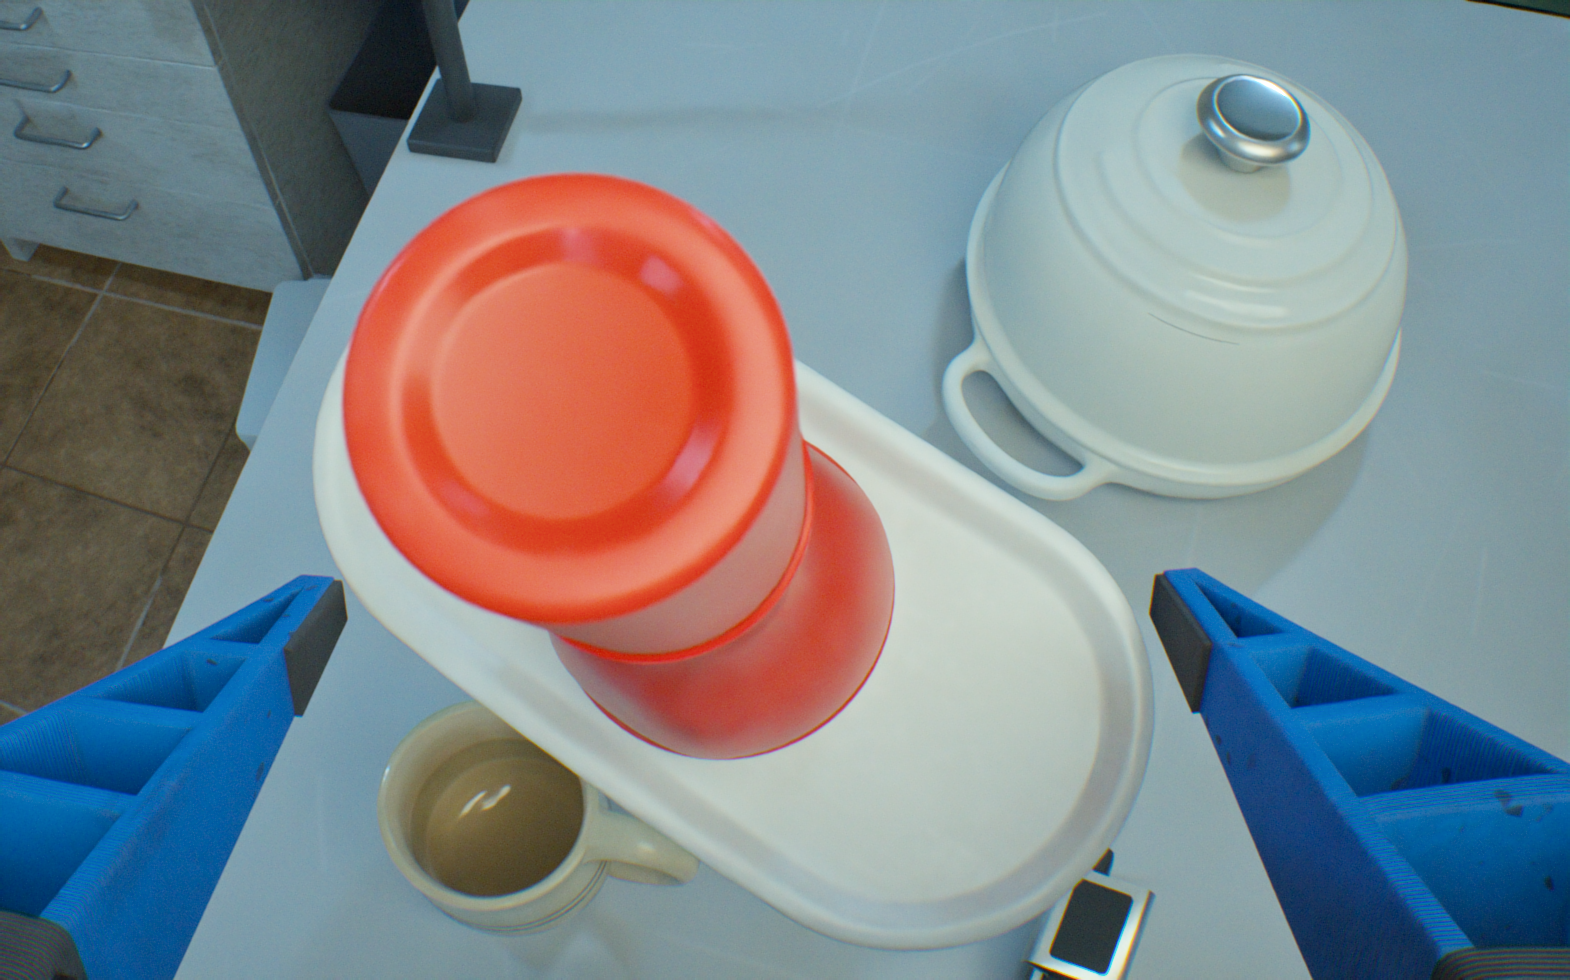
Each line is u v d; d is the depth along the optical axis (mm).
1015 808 118
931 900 115
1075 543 126
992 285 616
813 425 137
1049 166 588
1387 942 67
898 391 650
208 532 1611
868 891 117
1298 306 505
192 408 1753
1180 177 548
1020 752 120
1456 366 612
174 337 1846
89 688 105
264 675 112
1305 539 558
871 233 725
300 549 614
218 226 1676
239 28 1457
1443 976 61
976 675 124
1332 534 557
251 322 1855
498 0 902
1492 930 76
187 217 1683
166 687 112
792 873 118
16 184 1759
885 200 741
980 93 796
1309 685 102
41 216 1807
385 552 137
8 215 1837
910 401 645
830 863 118
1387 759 89
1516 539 534
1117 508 587
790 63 830
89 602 1542
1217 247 521
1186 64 608
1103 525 582
